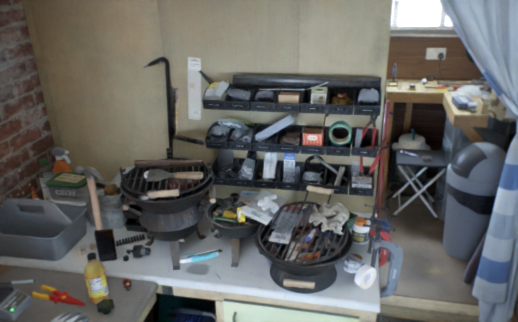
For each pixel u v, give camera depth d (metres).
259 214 1.797
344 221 1.702
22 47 2.159
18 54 2.137
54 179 2.191
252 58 2.010
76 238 2.013
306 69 1.980
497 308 2.742
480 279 2.693
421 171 3.917
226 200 1.981
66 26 2.136
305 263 1.601
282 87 1.977
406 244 3.466
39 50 2.215
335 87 1.923
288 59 1.979
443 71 4.025
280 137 2.034
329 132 1.930
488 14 2.182
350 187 1.976
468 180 3.020
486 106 3.189
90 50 2.159
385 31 1.855
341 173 2.069
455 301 2.907
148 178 1.774
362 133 1.980
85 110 2.293
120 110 2.252
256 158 2.200
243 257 1.897
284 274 1.711
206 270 1.827
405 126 4.295
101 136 2.334
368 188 1.963
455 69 3.998
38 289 1.787
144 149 2.311
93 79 2.215
